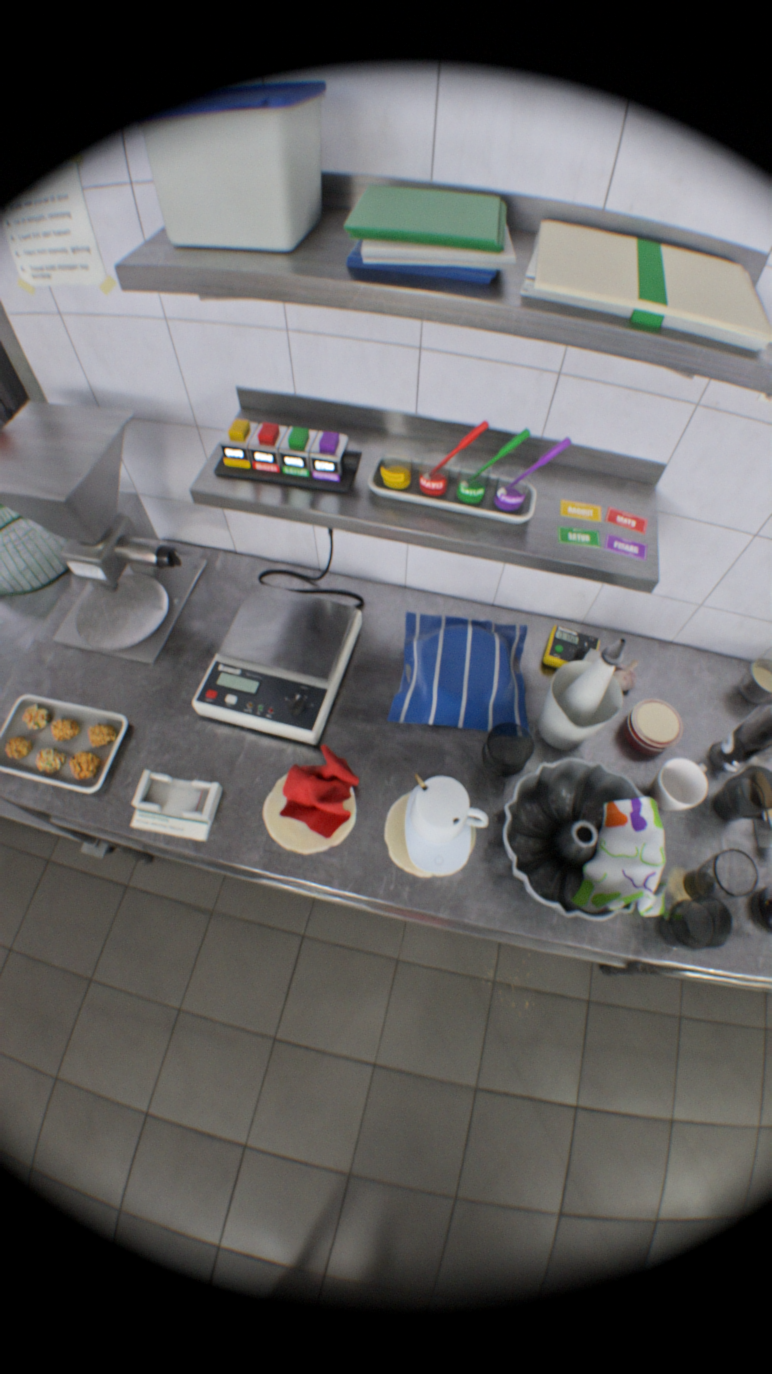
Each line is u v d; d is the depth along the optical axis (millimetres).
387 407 840
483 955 1646
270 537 1170
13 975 1532
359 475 819
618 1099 1458
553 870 913
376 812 957
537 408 786
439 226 477
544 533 778
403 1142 1393
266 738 1015
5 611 1200
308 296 513
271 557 1229
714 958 859
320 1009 1553
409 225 475
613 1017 1569
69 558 961
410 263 487
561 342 502
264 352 796
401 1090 1459
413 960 1631
